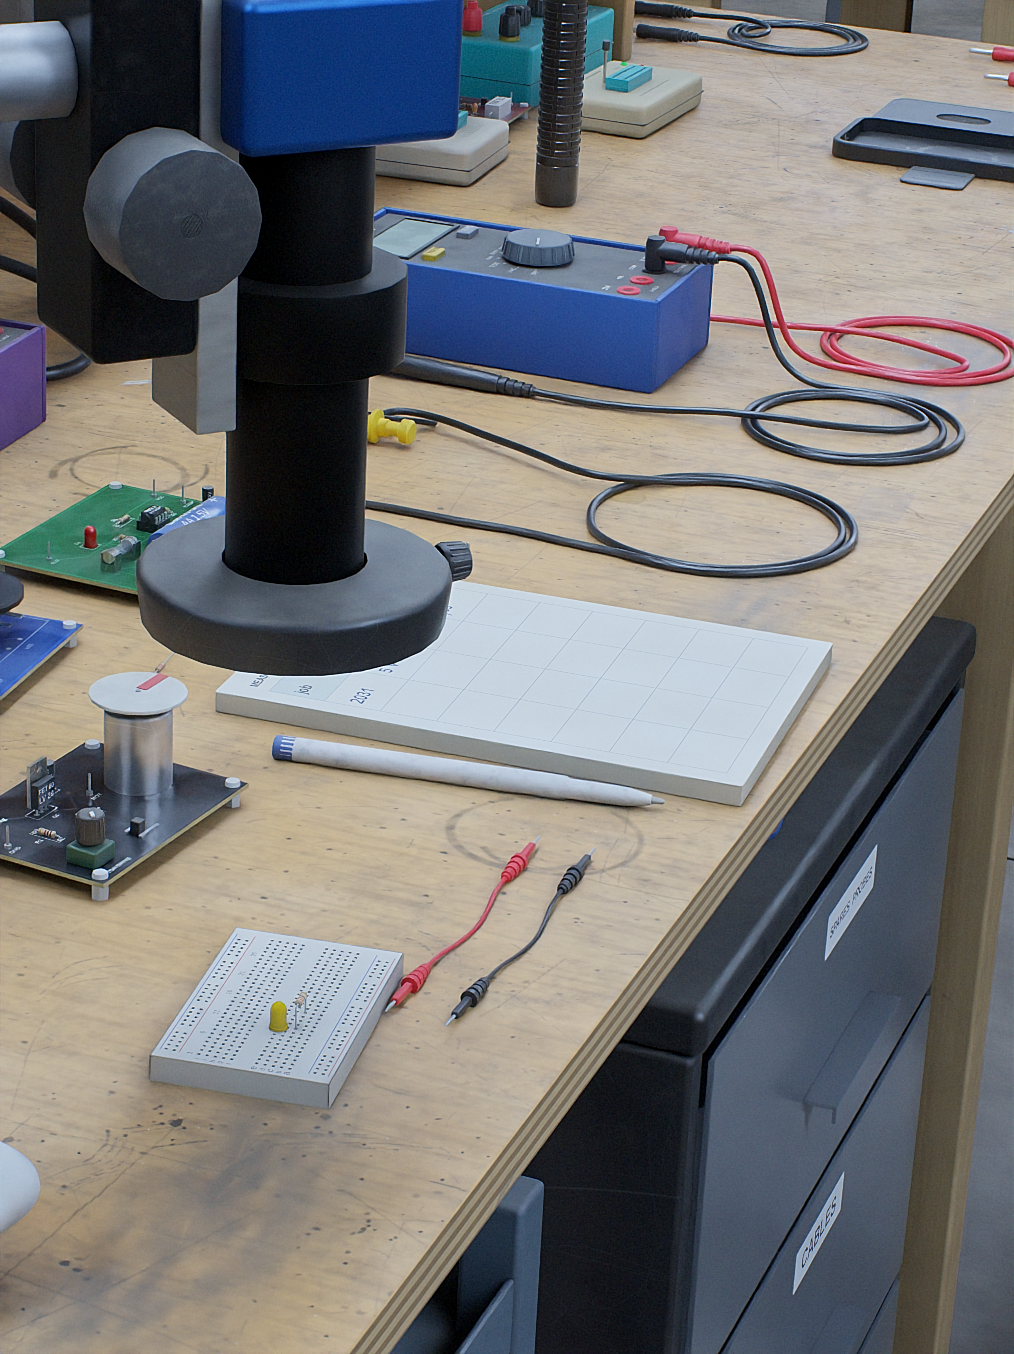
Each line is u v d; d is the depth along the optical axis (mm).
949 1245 1825
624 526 1411
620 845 1132
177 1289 878
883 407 1571
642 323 1560
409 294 1600
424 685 1228
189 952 1049
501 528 1396
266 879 1097
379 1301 877
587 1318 1343
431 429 1513
